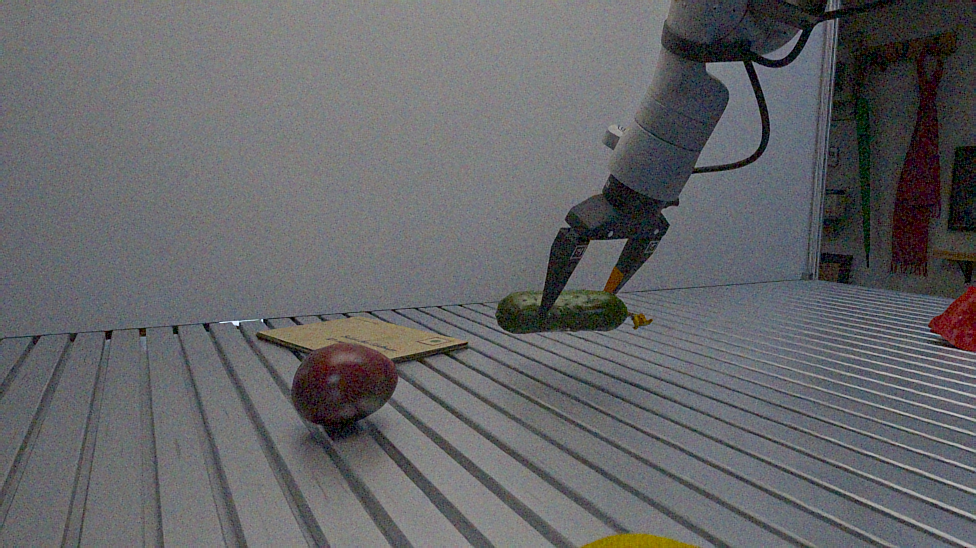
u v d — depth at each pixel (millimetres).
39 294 855
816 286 1447
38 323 858
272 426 545
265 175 968
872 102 2779
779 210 1498
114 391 632
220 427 541
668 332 941
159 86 890
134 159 887
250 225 966
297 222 997
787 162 1491
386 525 400
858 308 1169
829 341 898
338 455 494
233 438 518
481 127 1122
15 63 814
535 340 877
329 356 519
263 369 716
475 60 1102
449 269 1126
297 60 969
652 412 605
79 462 481
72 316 875
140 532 375
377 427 547
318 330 878
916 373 750
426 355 778
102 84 859
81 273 874
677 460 488
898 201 2670
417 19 1047
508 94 1139
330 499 418
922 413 603
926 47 2514
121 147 878
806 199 1537
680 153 588
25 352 796
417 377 695
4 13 803
